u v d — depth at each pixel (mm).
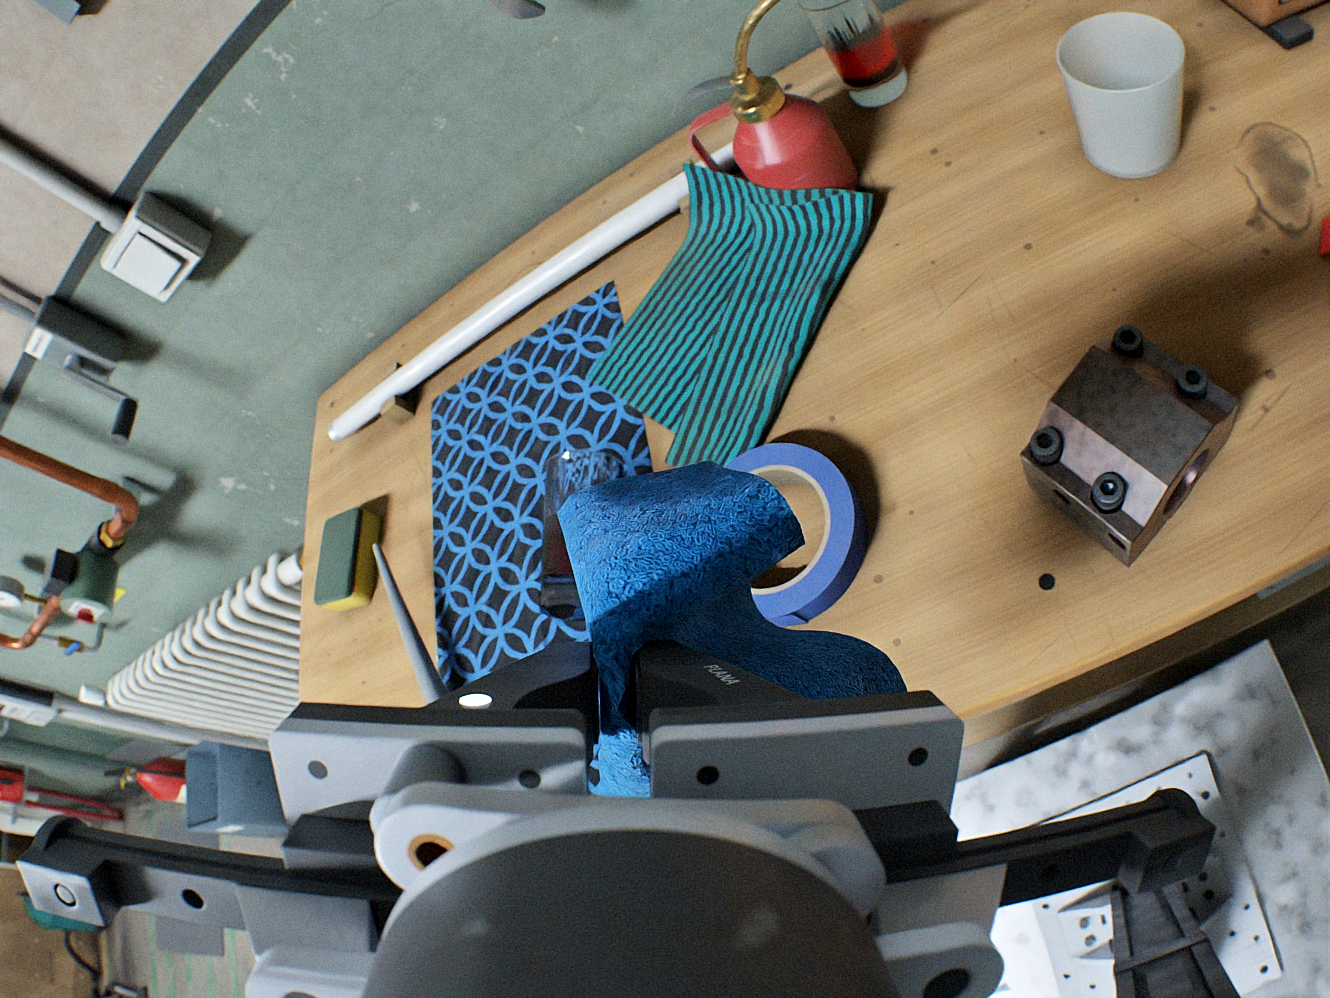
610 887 52
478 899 53
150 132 532
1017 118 476
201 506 1044
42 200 541
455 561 618
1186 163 390
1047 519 374
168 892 74
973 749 1134
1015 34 504
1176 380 310
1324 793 501
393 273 766
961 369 435
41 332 620
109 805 2969
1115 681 885
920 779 93
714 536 158
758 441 489
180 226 609
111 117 504
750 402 503
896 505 427
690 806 74
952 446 421
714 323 558
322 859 78
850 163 521
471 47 565
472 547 611
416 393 756
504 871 56
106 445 867
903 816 90
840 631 418
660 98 653
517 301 663
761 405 493
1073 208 427
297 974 60
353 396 839
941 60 536
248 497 1053
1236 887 511
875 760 91
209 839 2273
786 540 161
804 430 481
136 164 554
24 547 1013
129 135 526
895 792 92
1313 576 770
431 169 666
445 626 596
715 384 533
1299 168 342
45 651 1375
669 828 61
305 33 509
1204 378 292
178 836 2421
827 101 588
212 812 1888
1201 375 293
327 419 858
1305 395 310
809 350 502
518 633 549
